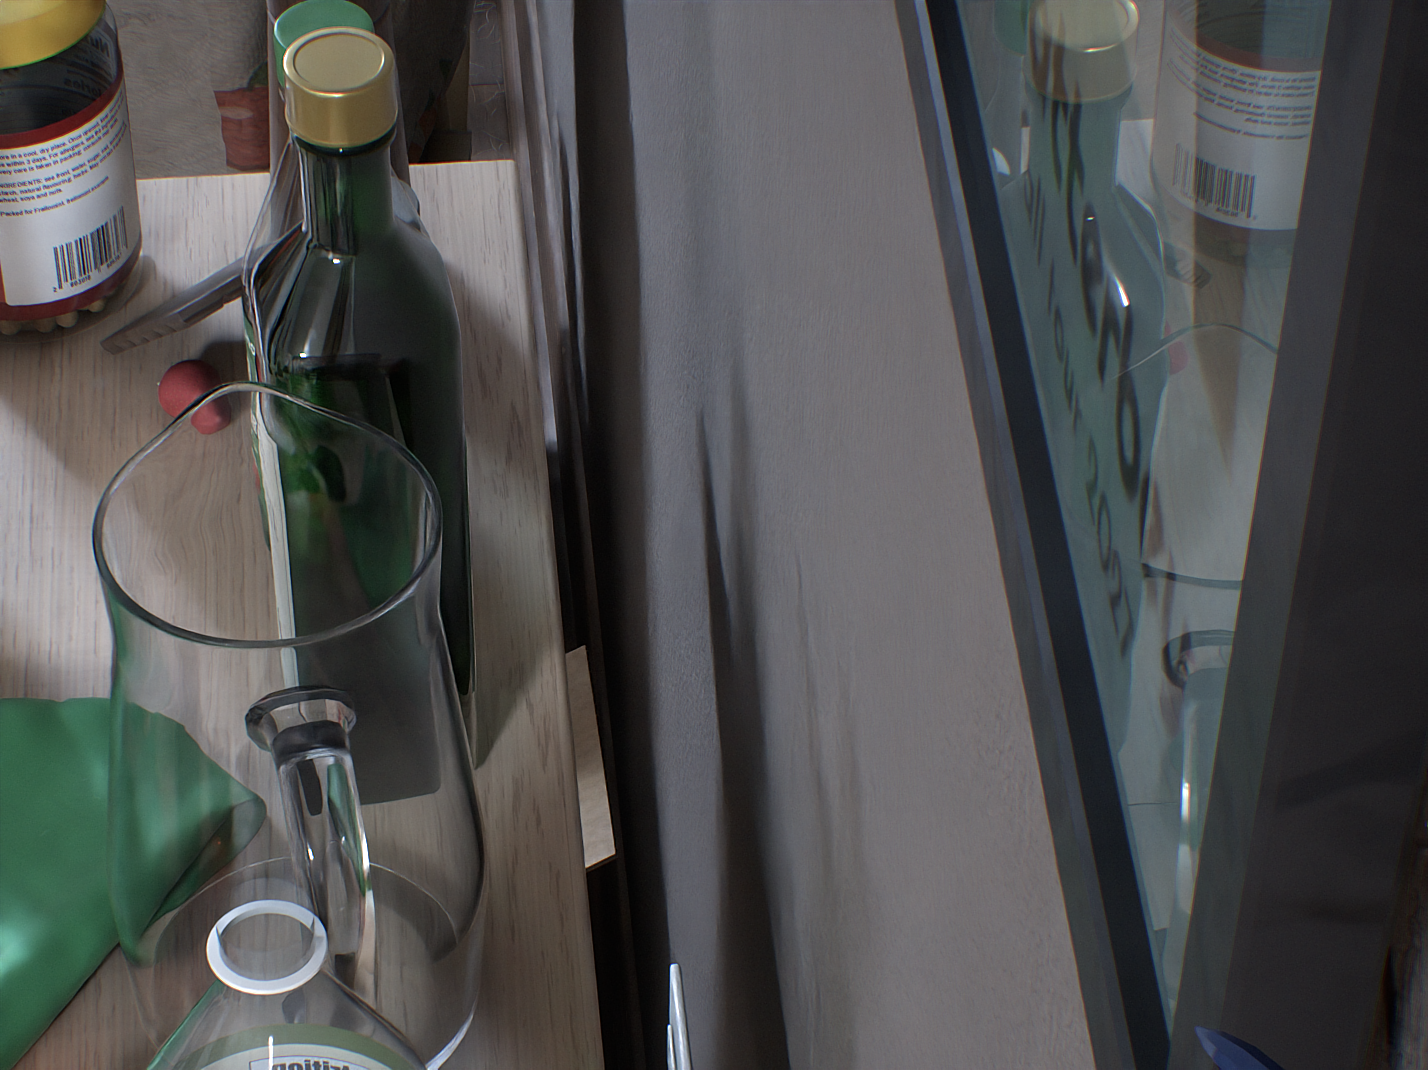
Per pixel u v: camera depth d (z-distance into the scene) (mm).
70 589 1482
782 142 1242
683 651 1820
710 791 1703
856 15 1034
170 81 2132
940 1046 984
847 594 1133
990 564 854
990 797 874
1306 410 418
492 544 1493
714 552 1606
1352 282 396
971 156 680
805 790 1288
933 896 981
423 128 2316
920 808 996
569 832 1394
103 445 1535
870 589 1076
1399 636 433
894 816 1052
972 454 871
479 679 1445
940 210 693
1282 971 476
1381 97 379
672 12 1664
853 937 1169
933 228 912
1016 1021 854
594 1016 1339
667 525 1880
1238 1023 483
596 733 2100
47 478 1523
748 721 1490
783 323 1272
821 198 1141
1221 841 478
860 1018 1163
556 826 1396
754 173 1341
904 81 948
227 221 1624
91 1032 1338
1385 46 375
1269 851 459
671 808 1970
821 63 1121
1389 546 423
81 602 1477
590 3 2280
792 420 1261
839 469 1135
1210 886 486
